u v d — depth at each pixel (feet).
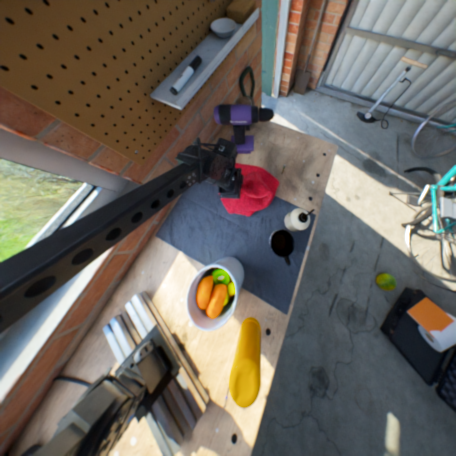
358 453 2.987
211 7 1.363
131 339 1.435
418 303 3.529
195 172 0.893
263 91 6.648
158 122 1.303
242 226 1.865
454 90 4.981
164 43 1.109
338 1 4.298
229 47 1.357
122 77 0.954
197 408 1.217
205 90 1.800
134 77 1.014
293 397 3.277
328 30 4.907
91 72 0.821
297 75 6.157
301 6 3.986
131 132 1.128
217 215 1.919
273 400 3.264
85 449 0.754
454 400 2.793
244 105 1.503
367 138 5.797
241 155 2.251
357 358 3.499
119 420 0.855
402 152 5.551
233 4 1.467
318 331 3.685
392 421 3.138
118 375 1.084
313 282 4.064
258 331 1.275
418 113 5.946
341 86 6.456
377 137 5.810
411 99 5.740
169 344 1.423
